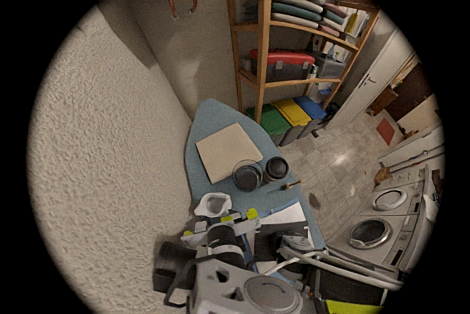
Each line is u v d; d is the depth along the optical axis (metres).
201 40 0.416
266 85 0.531
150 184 0.198
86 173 0.063
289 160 1.288
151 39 0.283
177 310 0.063
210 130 0.469
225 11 0.284
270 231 0.272
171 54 0.420
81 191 0.050
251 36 0.468
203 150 0.410
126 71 0.160
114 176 0.110
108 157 0.106
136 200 0.141
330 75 0.563
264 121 0.945
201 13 0.264
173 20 0.248
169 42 0.349
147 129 0.248
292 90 1.088
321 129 1.444
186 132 0.679
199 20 0.298
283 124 0.916
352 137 1.329
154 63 0.362
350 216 0.860
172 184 0.295
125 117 0.162
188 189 0.393
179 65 0.508
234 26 0.352
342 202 0.963
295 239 0.183
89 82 0.063
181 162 0.431
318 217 0.956
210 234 0.155
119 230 0.082
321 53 0.580
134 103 0.200
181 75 0.578
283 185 0.345
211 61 0.573
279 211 0.301
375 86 0.566
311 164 1.233
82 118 0.061
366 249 0.335
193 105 0.854
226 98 0.931
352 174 1.081
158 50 0.359
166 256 0.072
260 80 0.477
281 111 0.998
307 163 1.245
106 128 0.108
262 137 0.430
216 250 0.115
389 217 0.346
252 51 0.452
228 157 0.385
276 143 1.155
